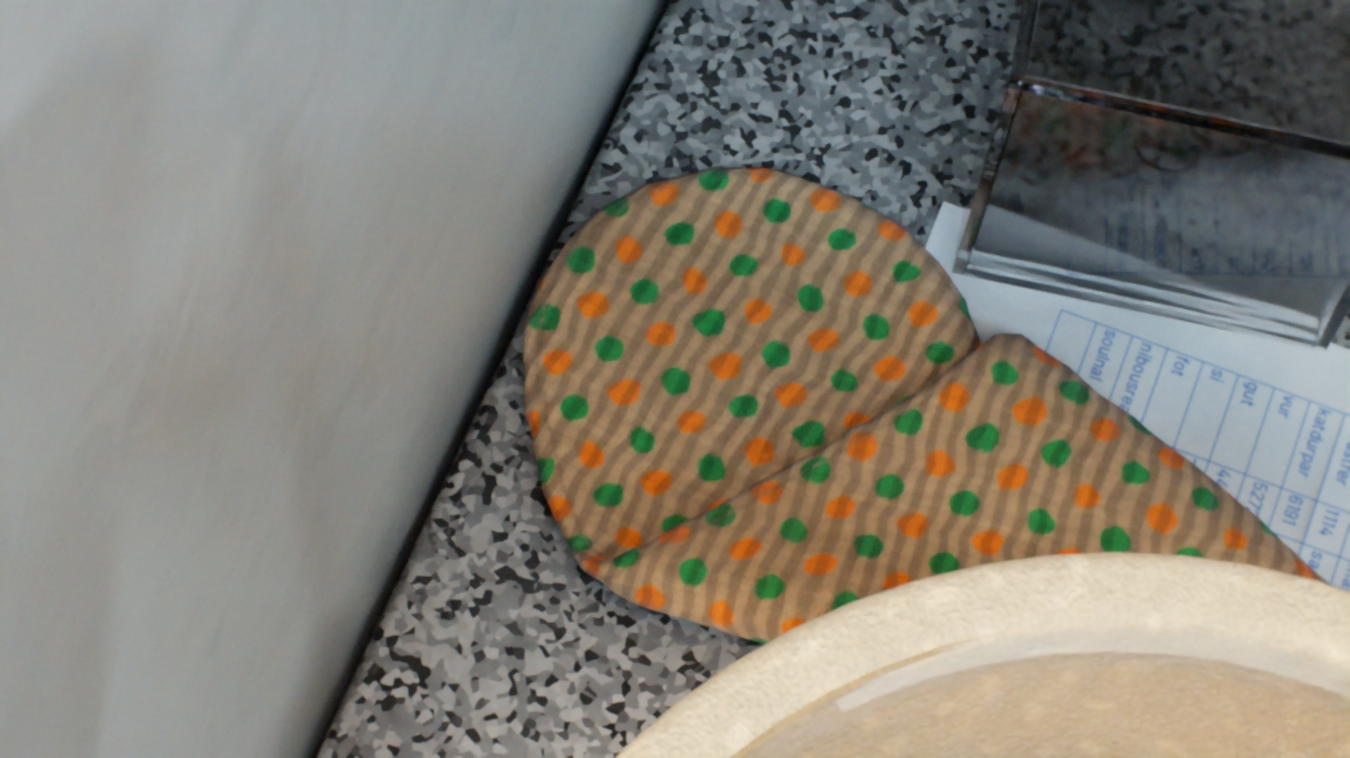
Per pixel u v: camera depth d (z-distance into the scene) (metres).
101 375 0.381
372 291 0.512
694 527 0.613
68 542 0.394
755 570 0.604
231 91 0.389
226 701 0.521
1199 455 0.640
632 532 0.621
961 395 0.624
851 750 0.256
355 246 0.488
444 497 0.628
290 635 0.552
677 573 0.605
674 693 0.614
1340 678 0.250
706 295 0.643
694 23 0.673
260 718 0.553
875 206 0.658
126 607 0.434
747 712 0.242
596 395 0.633
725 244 0.648
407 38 0.469
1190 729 0.262
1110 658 0.255
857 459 0.619
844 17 0.676
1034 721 0.262
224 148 0.396
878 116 0.667
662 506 0.624
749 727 0.242
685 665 0.616
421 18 0.472
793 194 0.653
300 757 0.605
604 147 0.661
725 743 0.241
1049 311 0.651
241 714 0.536
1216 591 0.248
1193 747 0.264
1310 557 0.632
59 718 0.421
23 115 0.319
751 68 0.669
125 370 0.390
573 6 0.586
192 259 0.401
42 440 0.367
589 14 0.605
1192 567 0.249
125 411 0.397
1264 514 0.635
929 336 0.639
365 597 0.609
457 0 0.491
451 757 0.606
